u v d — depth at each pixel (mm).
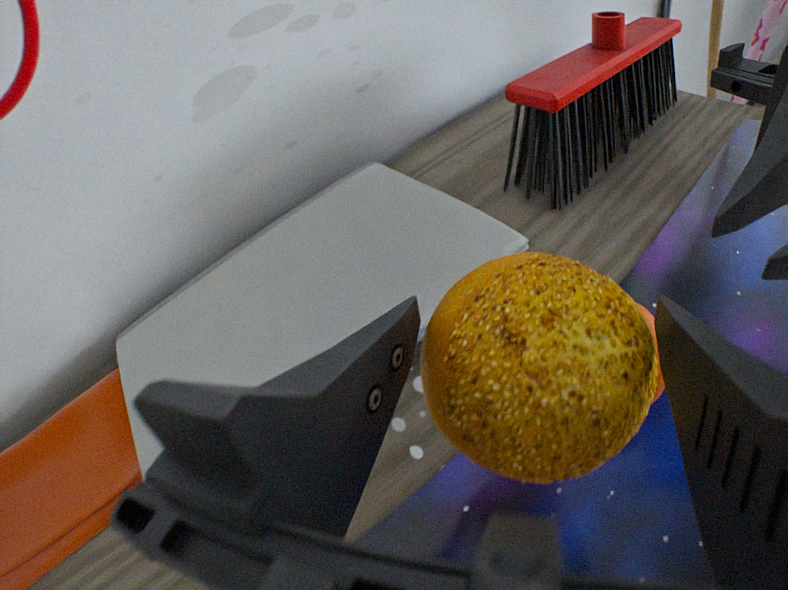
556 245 298
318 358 98
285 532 67
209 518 71
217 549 68
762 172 106
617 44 294
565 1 506
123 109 270
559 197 312
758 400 56
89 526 224
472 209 313
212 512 68
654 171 327
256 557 66
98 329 339
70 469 262
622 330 100
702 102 390
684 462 82
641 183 321
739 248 242
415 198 343
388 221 331
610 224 298
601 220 304
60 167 258
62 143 251
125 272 335
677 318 89
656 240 270
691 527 148
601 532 161
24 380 306
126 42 246
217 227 376
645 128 374
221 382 260
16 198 246
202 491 67
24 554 218
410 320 124
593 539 160
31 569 210
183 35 270
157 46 262
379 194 362
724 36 1007
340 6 336
